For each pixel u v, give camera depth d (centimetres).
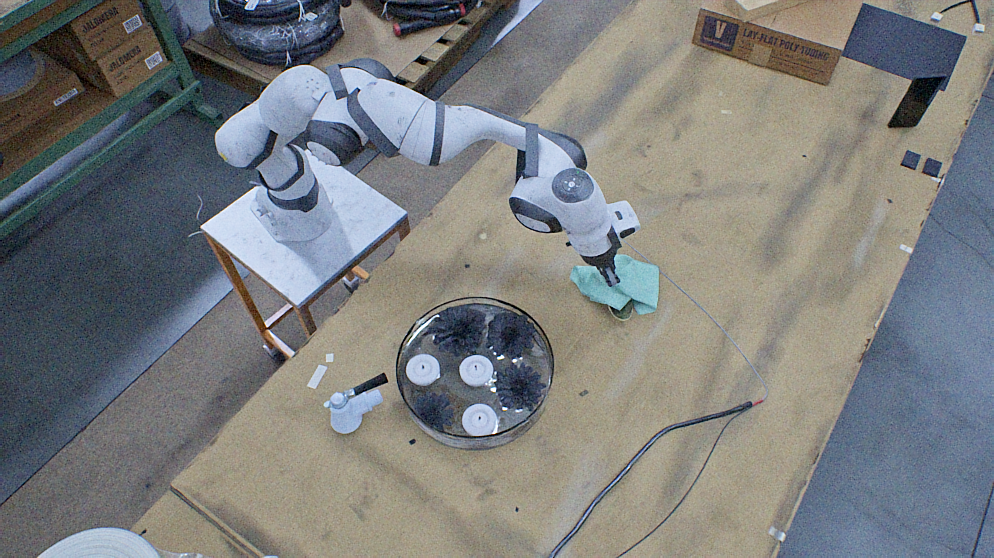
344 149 132.7
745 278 159.3
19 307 258.2
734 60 201.1
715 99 192.1
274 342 226.7
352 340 150.0
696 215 169.4
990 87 326.6
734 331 151.6
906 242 165.1
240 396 238.3
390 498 131.4
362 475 133.8
